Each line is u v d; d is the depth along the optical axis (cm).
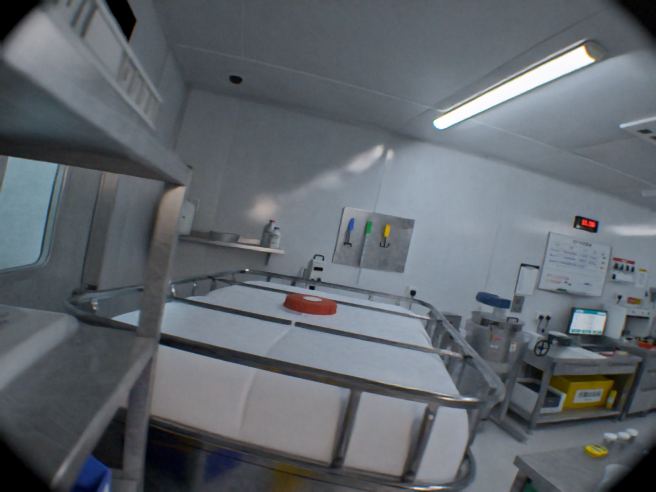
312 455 65.9
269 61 181.0
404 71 169.7
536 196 303.3
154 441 67.0
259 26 147.0
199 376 71.1
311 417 66.6
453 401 59.0
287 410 67.4
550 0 97.9
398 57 157.1
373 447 64.3
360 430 65.1
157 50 153.7
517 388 279.9
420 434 61.2
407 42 143.0
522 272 302.9
